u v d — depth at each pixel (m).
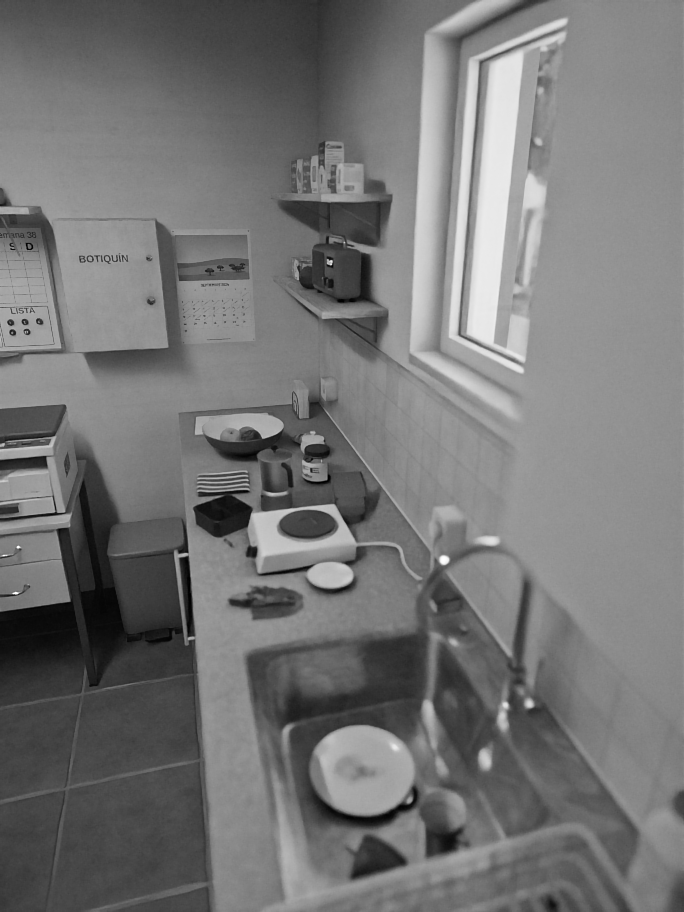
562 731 1.075
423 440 1.595
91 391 2.490
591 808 0.937
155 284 2.261
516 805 1.031
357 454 2.212
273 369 2.657
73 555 2.189
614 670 0.934
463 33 1.371
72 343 2.403
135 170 2.237
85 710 2.285
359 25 1.789
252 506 1.837
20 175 2.150
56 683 2.409
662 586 0.387
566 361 0.460
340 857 1.039
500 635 1.284
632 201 0.380
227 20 2.139
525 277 1.119
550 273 0.469
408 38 1.464
